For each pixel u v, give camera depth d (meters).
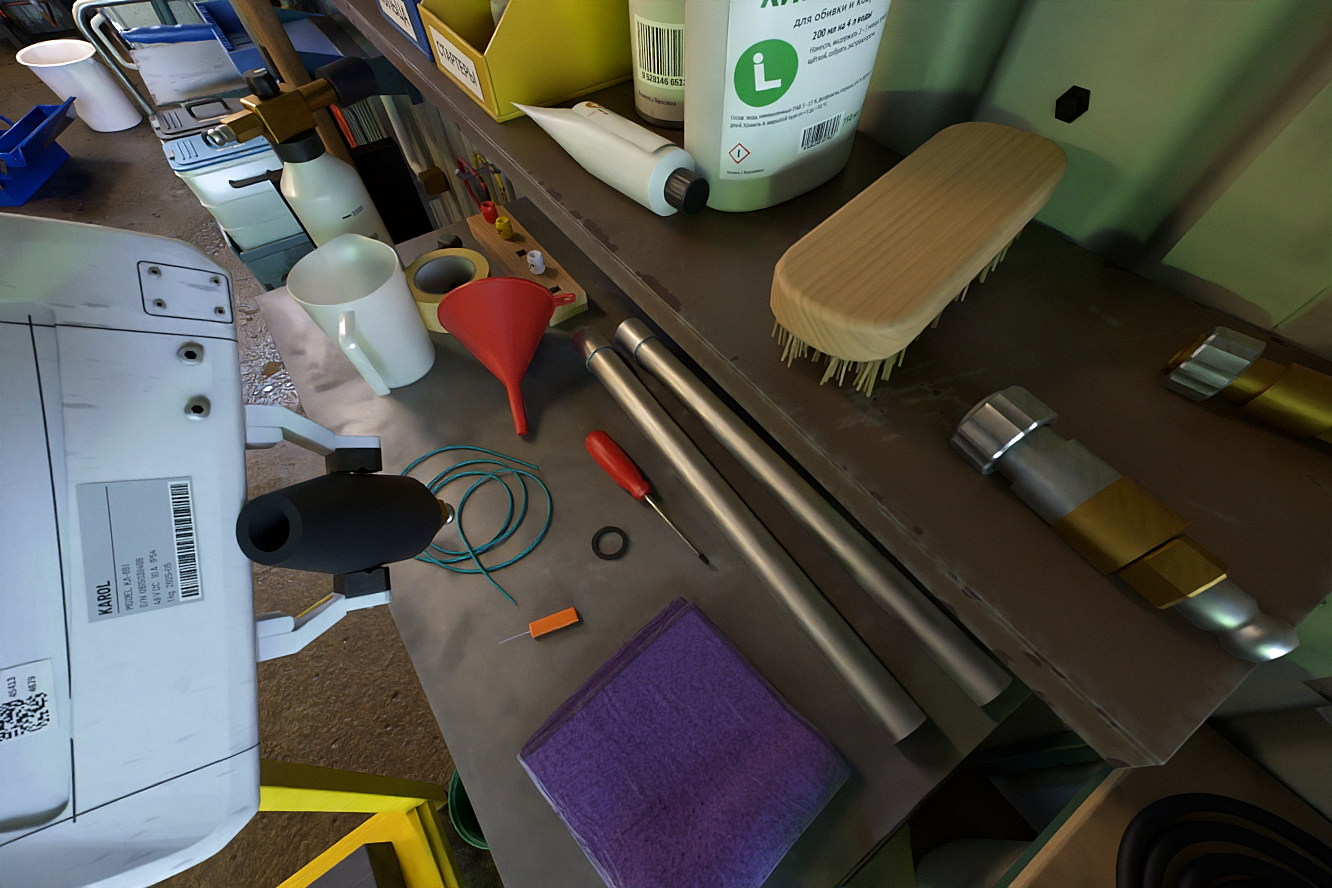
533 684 0.486
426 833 1.026
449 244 0.802
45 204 2.452
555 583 0.537
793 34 0.239
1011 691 0.473
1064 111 0.265
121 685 0.166
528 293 0.628
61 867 0.155
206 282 0.187
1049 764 0.523
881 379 0.236
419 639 0.510
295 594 1.438
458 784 0.980
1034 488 0.186
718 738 0.448
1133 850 0.326
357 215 0.669
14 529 0.157
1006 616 0.179
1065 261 0.276
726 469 0.605
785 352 0.237
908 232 0.221
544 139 0.359
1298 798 0.348
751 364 0.243
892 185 0.240
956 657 0.458
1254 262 0.242
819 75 0.260
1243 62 0.226
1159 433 0.217
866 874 0.583
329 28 1.124
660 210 0.299
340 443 0.218
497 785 0.444
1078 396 0.228
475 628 0.515
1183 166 0.255
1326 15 0.211
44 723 0.158
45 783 0.157
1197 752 0.360
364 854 0.919
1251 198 0.234
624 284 0.297
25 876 0.151
